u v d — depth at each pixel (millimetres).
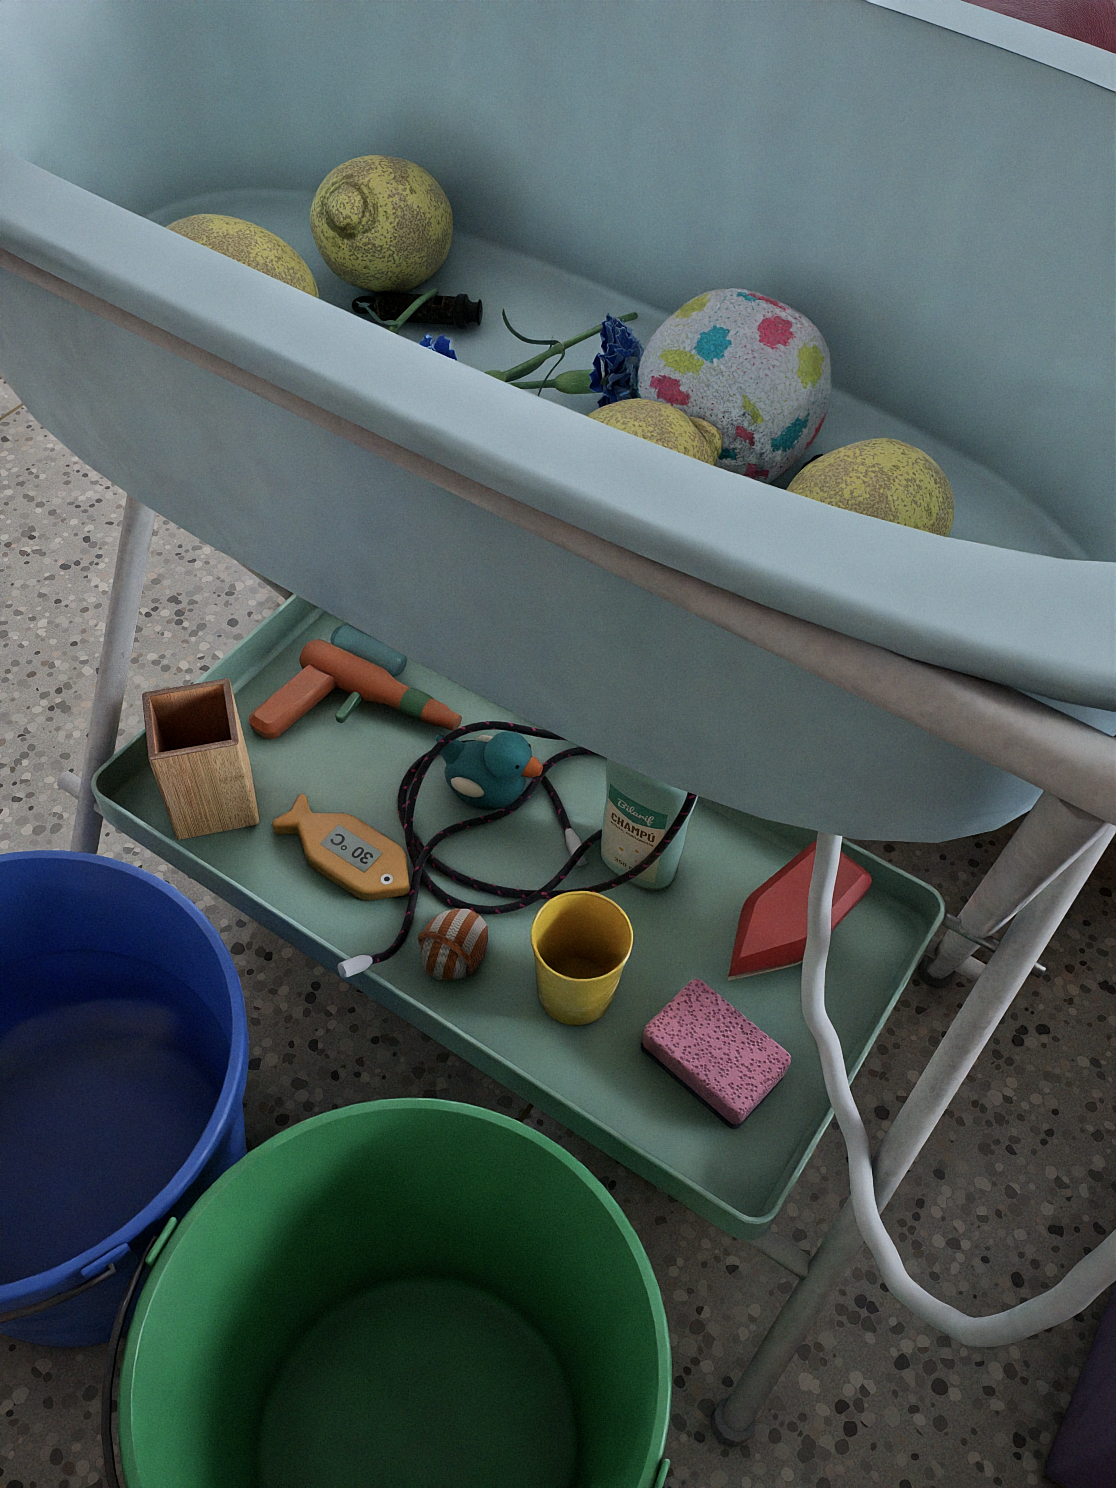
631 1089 914
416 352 425
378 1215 893
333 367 419
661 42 662
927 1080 765
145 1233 755
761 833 1047
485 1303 973
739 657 465
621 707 527
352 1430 918
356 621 598
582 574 471
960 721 367
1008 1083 1101
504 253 793
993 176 607
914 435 707
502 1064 882
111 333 537
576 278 778
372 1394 933
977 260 634
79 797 1046
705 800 1064
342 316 435
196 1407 789
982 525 670
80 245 453
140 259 450
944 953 917
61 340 572
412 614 562
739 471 640
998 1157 1062
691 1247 1009
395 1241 930
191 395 534
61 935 949
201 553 1433
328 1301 952
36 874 897
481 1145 814
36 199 470
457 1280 979
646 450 401
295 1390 932
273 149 802
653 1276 739
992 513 675
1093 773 355
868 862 1000
